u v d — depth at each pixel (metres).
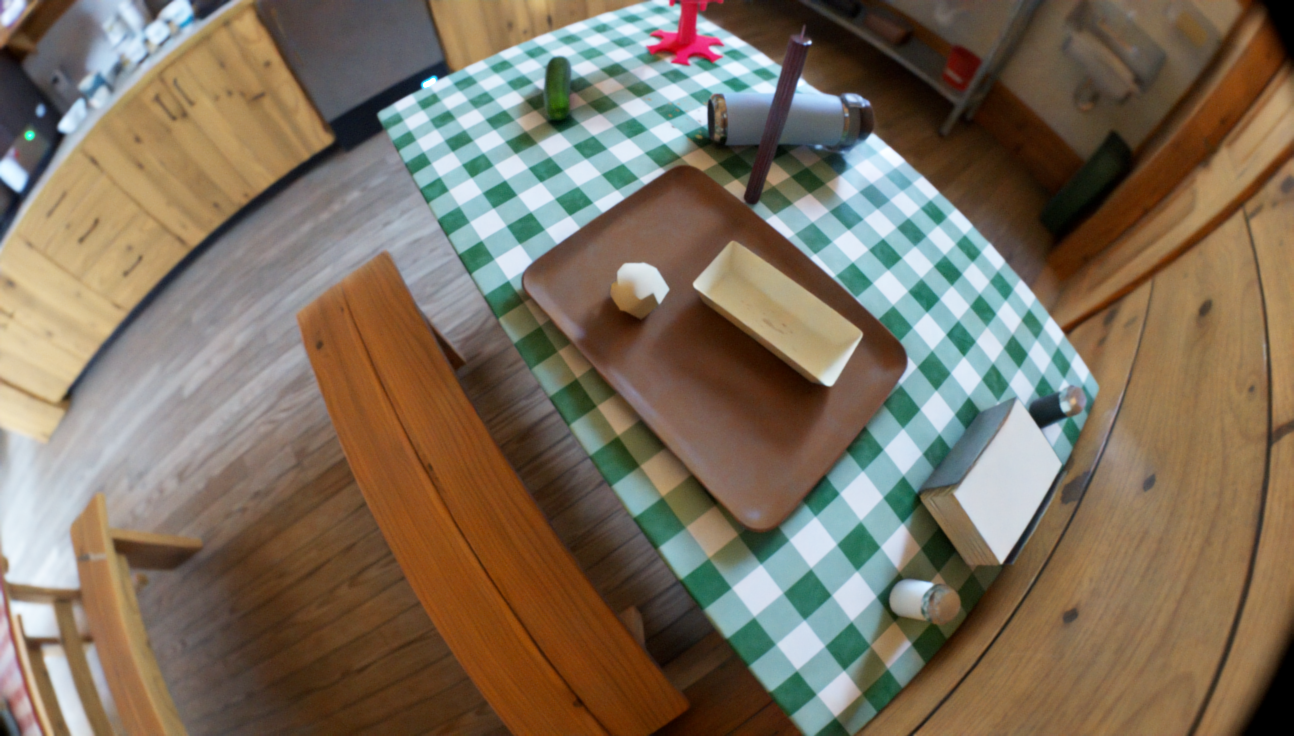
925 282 0.536
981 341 0.500
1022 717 0.195
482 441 0.755
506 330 0.517
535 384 1.267
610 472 0.452
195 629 0.917
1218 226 0.302
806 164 0.617
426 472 0.737
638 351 0.499
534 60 0.736
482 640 0.623
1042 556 0.350
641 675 0.601
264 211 1.599
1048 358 0.487
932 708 0.294
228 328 1.368
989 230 1.491
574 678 0.600
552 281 0.536
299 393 1.262
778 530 0.424
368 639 0.976
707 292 0.521
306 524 1.098
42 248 0.753
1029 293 0.530
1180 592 0.134
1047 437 0.443
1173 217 0.659
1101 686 0.148
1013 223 1.513
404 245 1.475
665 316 0.515
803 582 0.401
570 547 1.093
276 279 1.445
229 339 1.348
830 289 0.518
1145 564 0.194
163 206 1.176
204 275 1.480
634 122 0.653
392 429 0.764
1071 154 1.384
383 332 0.841
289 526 1.093
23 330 0.798
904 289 0.531
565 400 0.482
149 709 0.456
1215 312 0.257
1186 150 0.606
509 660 0.610
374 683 0.924
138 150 0.938
